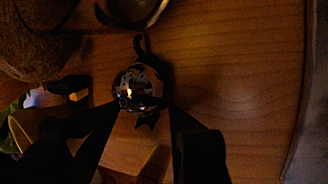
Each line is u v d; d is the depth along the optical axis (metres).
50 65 0.112
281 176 0.112
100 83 0.170
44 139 0.062
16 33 0.082
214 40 0.109
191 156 0.054
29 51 0.092
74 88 0.153
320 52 0.070
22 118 0.111
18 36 0.083
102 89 0.172
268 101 0.105
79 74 0.181
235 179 0.139
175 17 0.115
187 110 0.137
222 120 0.126
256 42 0.096
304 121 0.087
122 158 0.201
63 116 0.152
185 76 0.128
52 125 0.064
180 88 0.133
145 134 0.167
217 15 0.102
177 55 0.125
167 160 0.143
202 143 0.055
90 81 0.171
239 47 0.103
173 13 0.115
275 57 0.093
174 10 0.113
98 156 0.096
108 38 0.147
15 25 0.080
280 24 0.085
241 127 0.121
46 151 0.056
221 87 0.118
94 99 0.183
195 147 0.054
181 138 0.060
